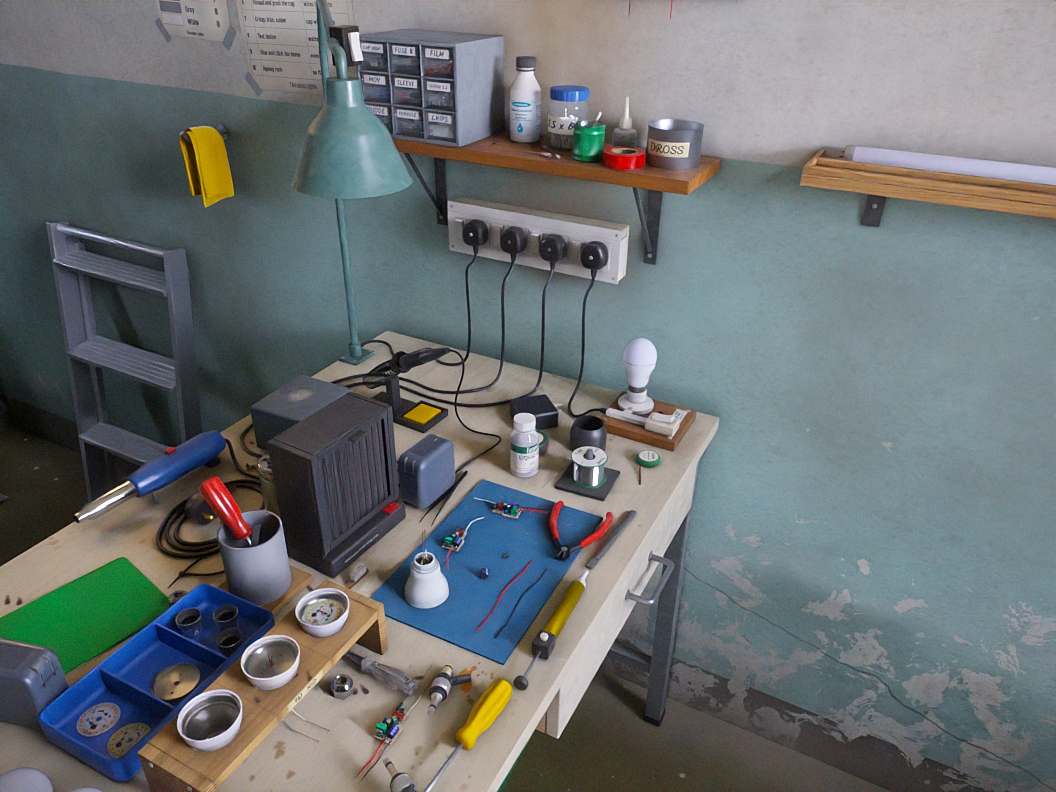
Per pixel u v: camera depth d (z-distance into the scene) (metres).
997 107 1.033
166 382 2.004
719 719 1.750
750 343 1.334
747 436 1.413
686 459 1.284
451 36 1.269
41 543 1.086
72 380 2.185
